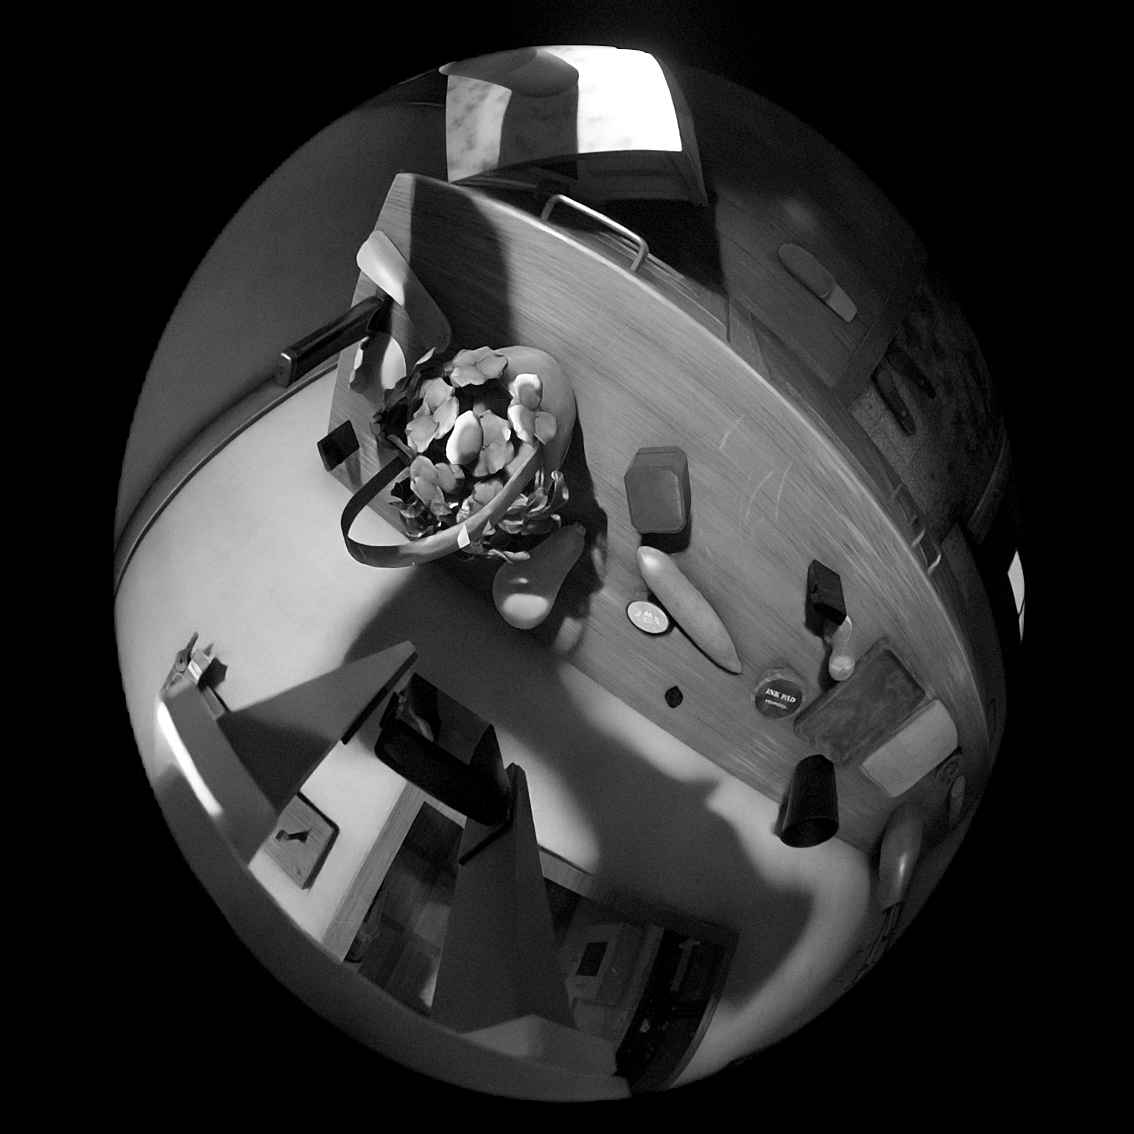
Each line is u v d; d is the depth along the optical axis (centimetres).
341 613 47.5
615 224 39.4
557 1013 5.2
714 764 60.8
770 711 48.7
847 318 87.7
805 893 52.7
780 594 43.0
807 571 40.5
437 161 58.8
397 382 29.5
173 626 32.6
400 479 52.5
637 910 41.3
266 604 42.5
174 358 28.9
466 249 35.0
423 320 39.1
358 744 40.6
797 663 46.4
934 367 90.5
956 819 42.7
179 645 32.3
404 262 36.4
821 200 70.8
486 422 28.2
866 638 41.2
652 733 59.1
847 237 73.9
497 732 49.3
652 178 77.6
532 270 34.7
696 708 55.4
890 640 39.1
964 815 47.7
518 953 6.2
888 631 39.6
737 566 43.3
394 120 37.3
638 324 34.6
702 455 38.9
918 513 45.7
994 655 67.8
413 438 28.4
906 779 46.7
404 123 40.4
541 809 46.2
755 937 45.2
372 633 48.3
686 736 58.8
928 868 55.7
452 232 34.2
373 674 9.9
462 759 11.1
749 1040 30.7
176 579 35.4
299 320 57.8
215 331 37.1
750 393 34.3
